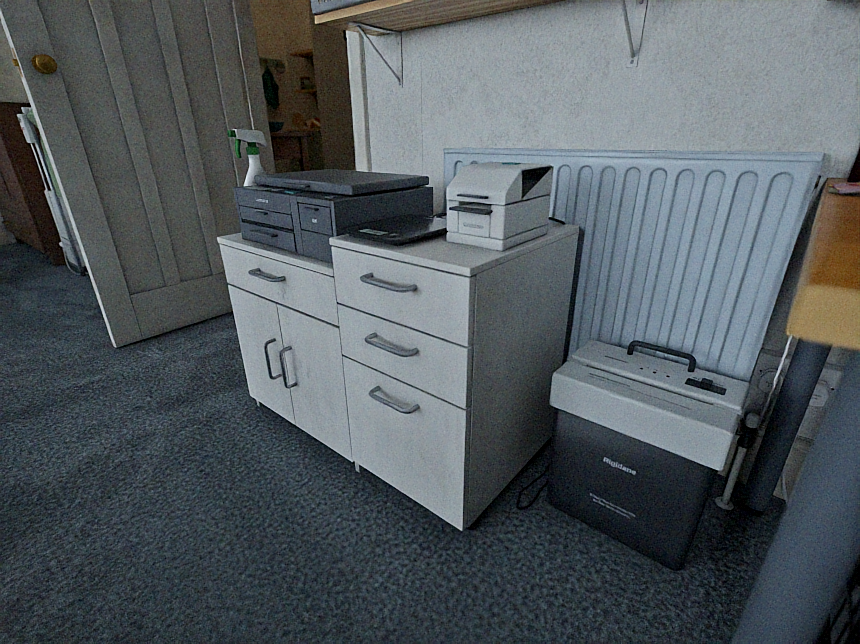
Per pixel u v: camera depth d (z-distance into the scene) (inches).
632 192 37.10
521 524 39.76
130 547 38.01
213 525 39.97
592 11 40.38
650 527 35.37
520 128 48.02
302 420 48.90
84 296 95.95
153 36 66.37
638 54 39.04
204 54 72.23
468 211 30.10
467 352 29.34
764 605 15.74
